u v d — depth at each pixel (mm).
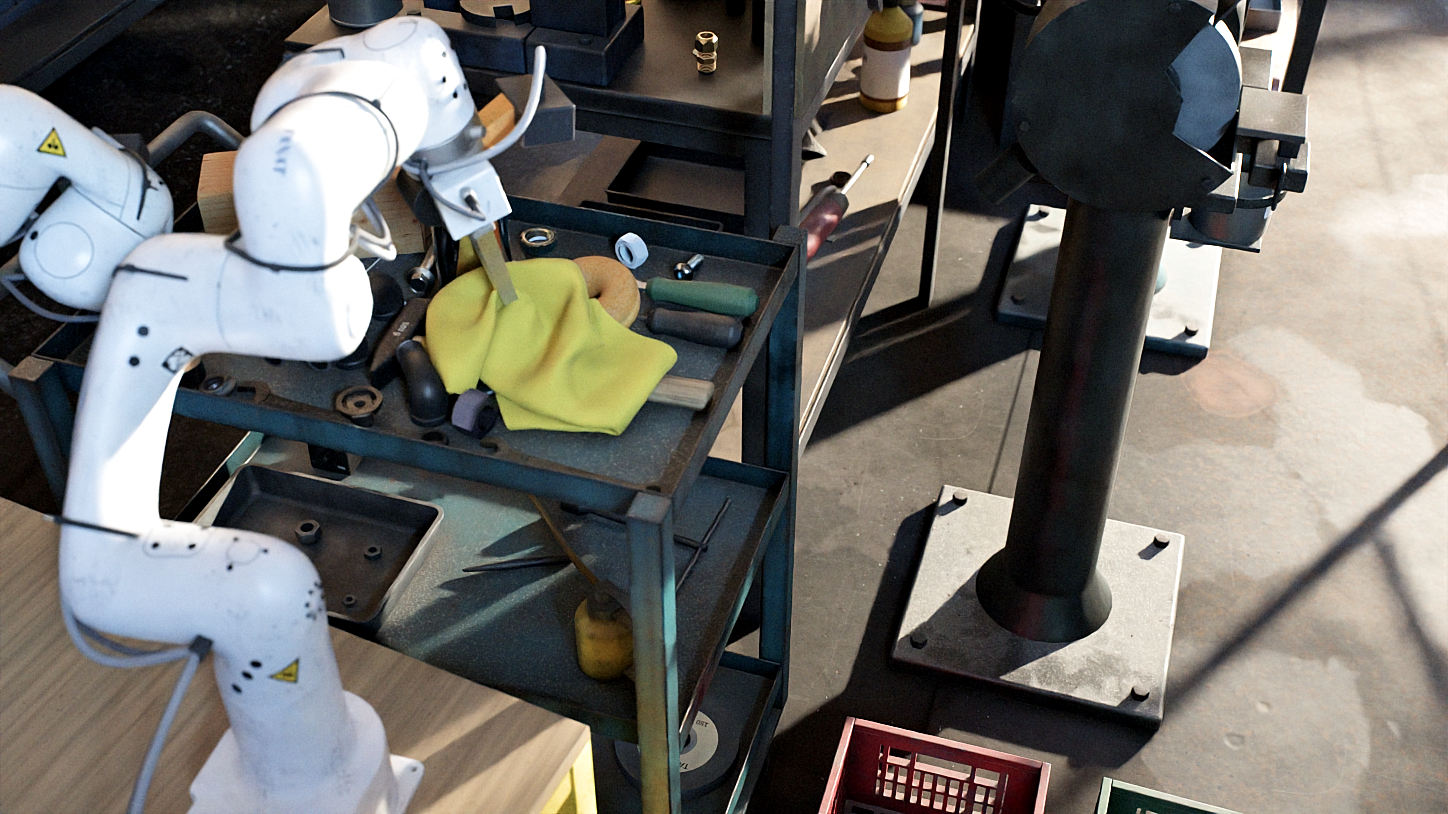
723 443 2203
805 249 1526
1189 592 2301
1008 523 2370
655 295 1464
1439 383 2682
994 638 2190
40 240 1165
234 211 1470
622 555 1635
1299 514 2430
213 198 1458
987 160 3264
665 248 1547
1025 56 1446
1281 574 2329
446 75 1179
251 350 1040
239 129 3374
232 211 1469
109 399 1016
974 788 1916
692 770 1786
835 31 1554
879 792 1978
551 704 1449
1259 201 1717
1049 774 1849
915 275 2938
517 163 3260
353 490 1660
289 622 997
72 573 1000
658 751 1389
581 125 1805
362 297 1041
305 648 1020
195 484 2491
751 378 1966
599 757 1825
